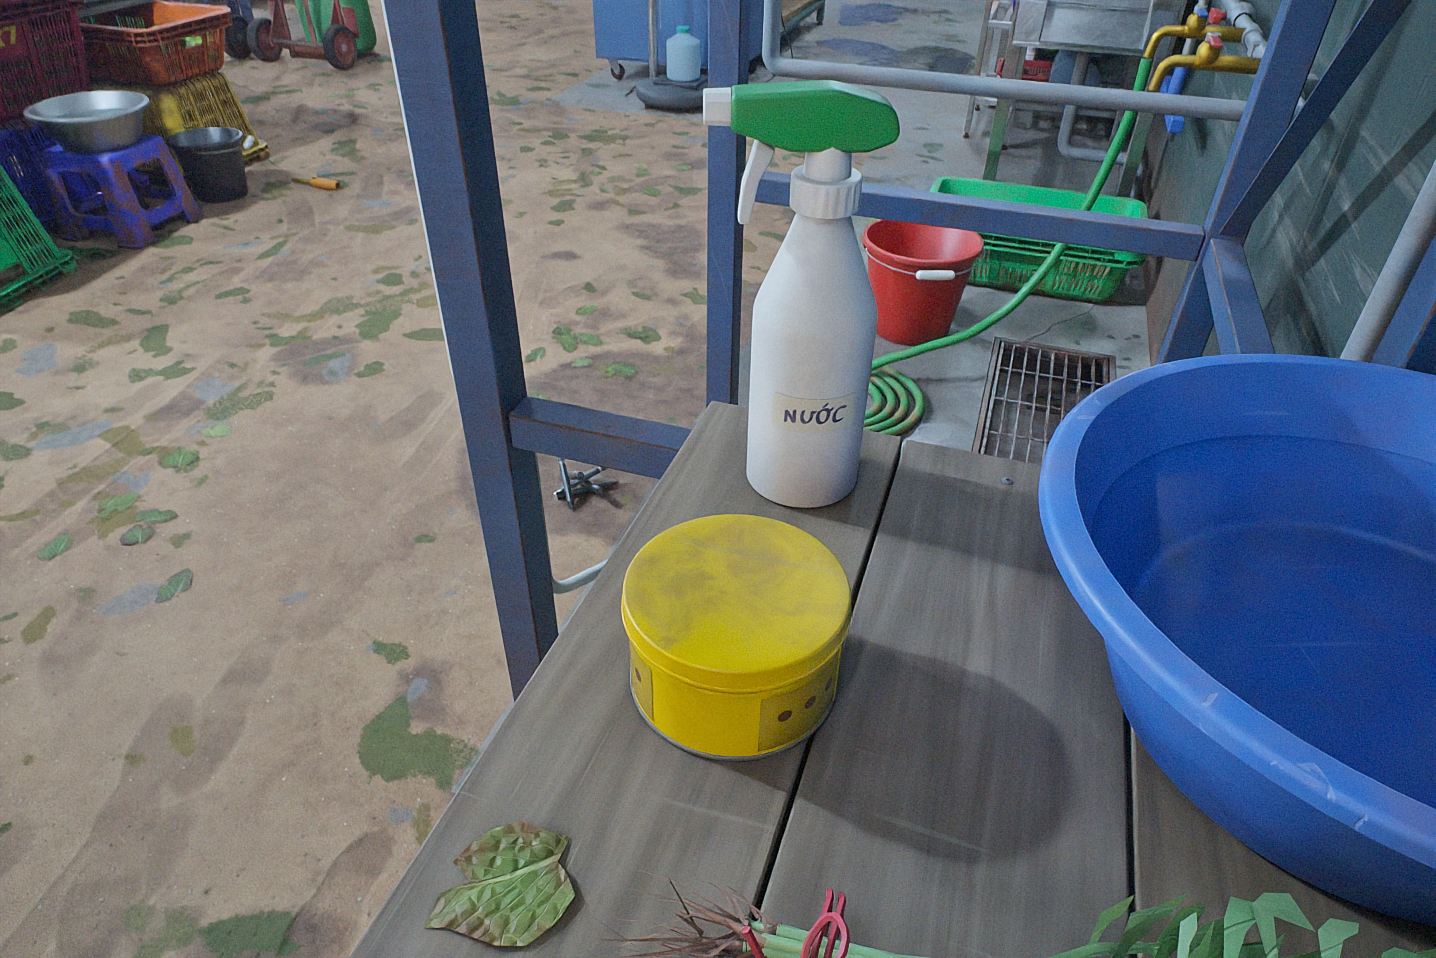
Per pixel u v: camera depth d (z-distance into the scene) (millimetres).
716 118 440
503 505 958
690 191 3213
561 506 1796
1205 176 2091
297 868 1189
